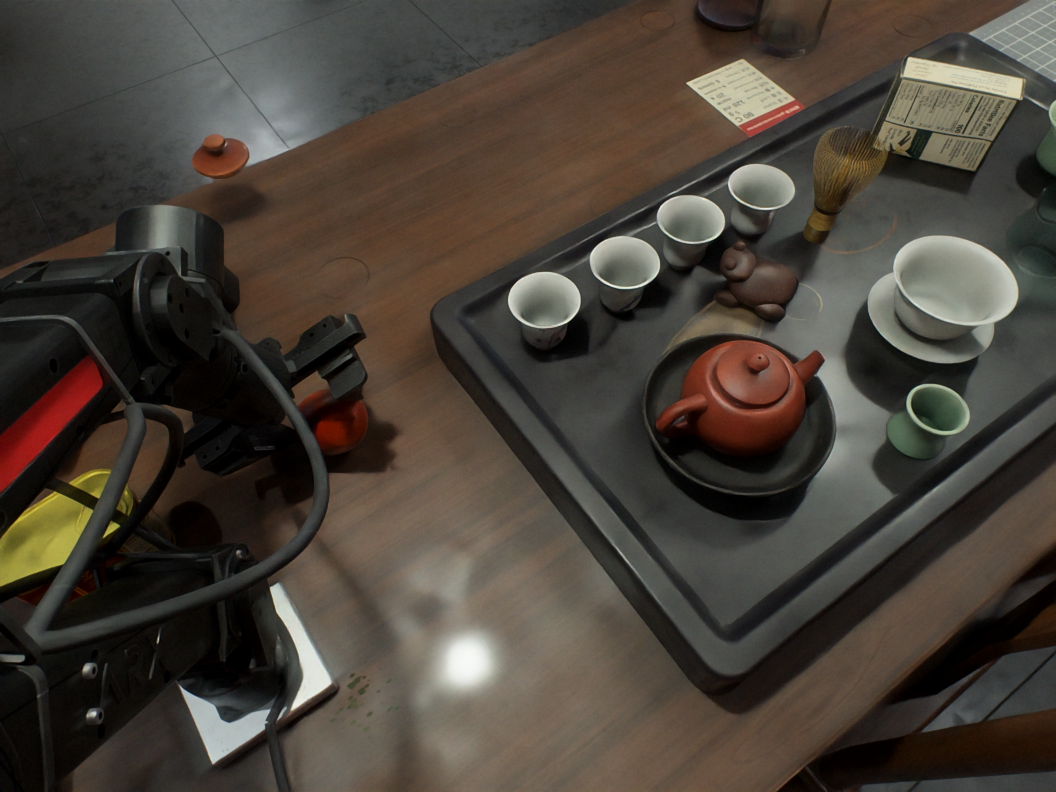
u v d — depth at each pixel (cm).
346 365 54.9
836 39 96.9
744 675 50.2
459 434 66.2
